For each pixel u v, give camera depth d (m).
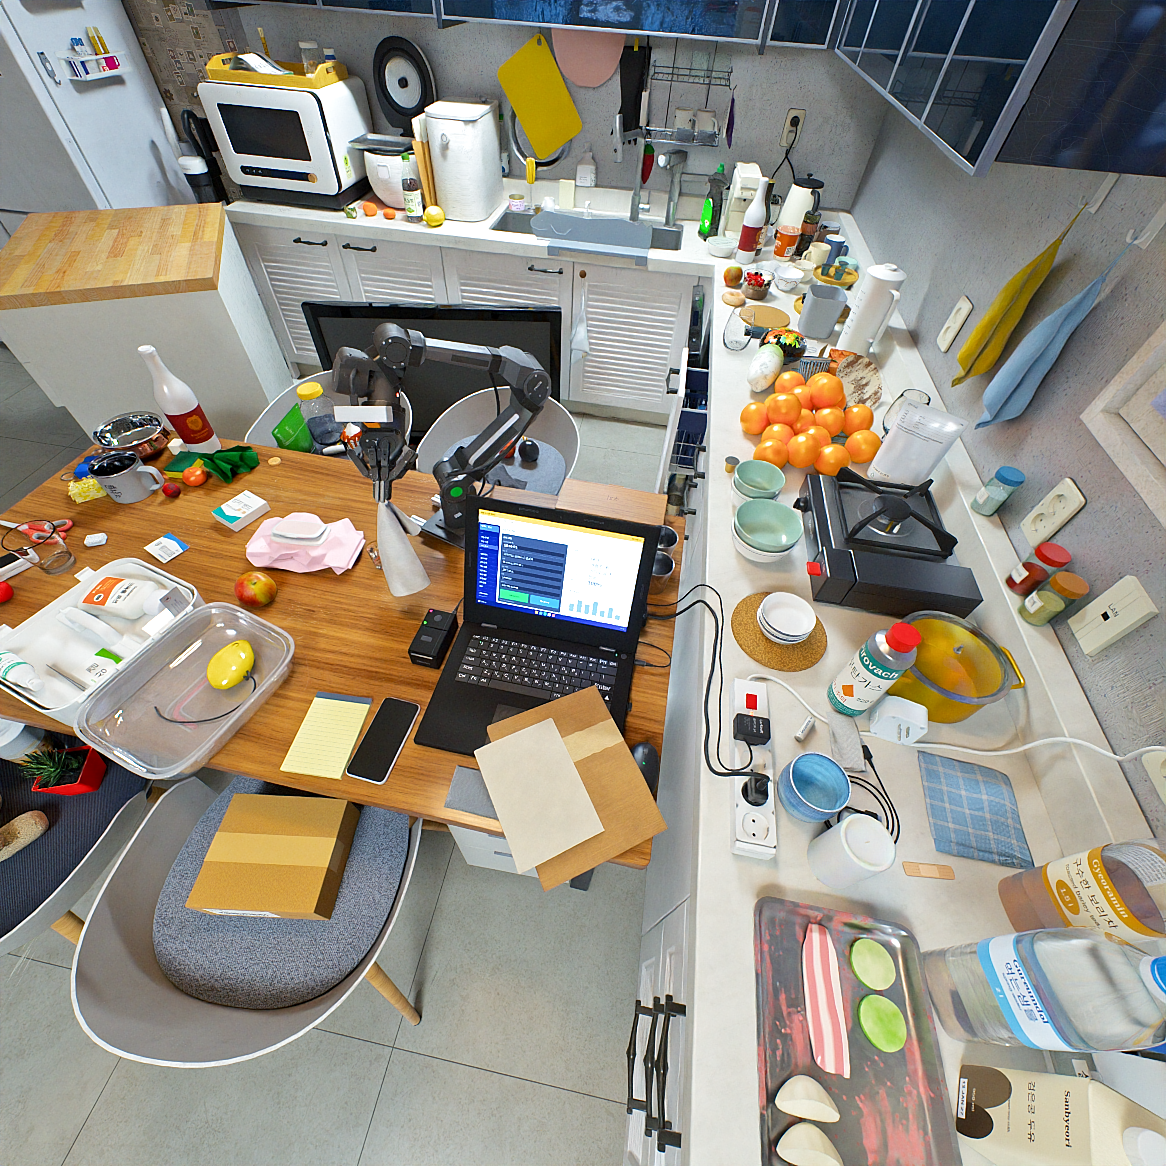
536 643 1.060
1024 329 1.139
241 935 0.949
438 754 0.929
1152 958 0.458
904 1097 0.606
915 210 1.764
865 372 1.536
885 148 2.130
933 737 0.891
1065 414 0.989
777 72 2.155
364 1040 1.240
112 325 1.688
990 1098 0.564
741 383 1.597
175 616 0.997
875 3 1.447
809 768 0.810
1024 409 1.092
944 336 1.446
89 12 2.219
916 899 0.736
